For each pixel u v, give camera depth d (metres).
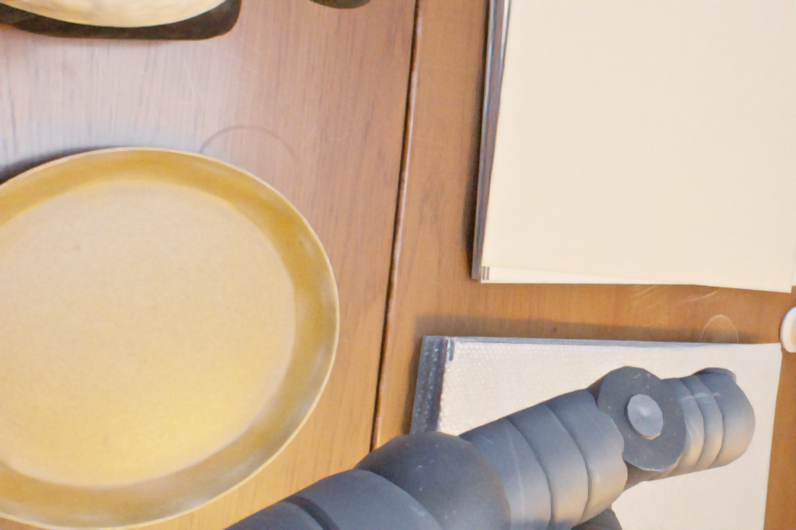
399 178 0.714
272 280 0.634
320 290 0.647
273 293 0.635
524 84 0.757
